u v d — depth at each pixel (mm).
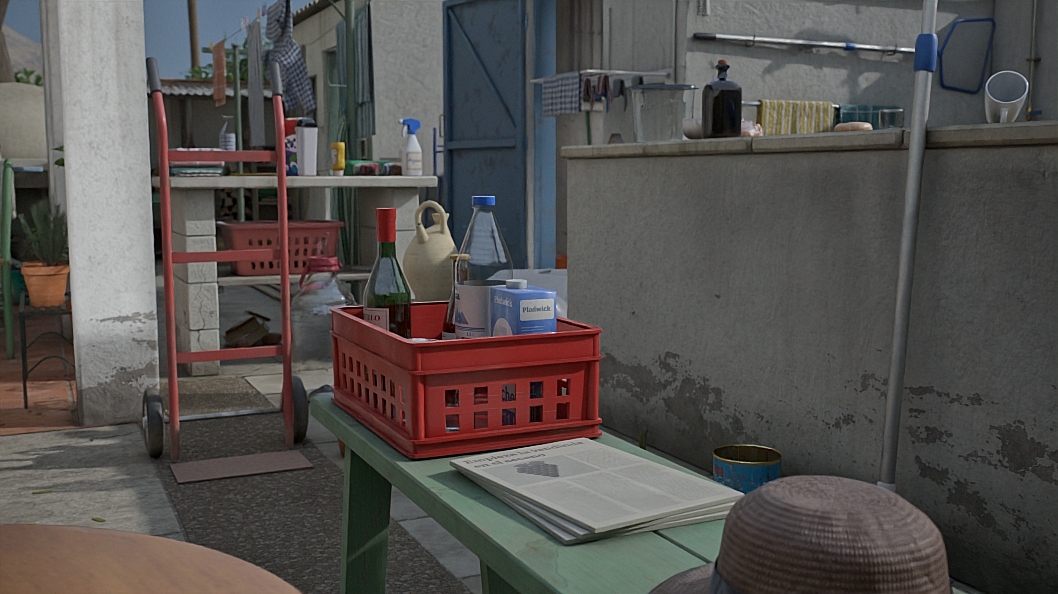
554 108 5162
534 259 6664
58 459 3002
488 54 6843
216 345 4239
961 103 5735
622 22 5461
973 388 2029
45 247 3768
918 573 750
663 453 3052
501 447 1363
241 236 4335
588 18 7280
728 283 2730
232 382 4106
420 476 1252
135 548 943
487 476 1189
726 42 5047
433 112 9074
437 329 1725
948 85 5683
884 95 5499
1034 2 5468
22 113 9273
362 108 5816
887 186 2207
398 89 8920
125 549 941
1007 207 1938
